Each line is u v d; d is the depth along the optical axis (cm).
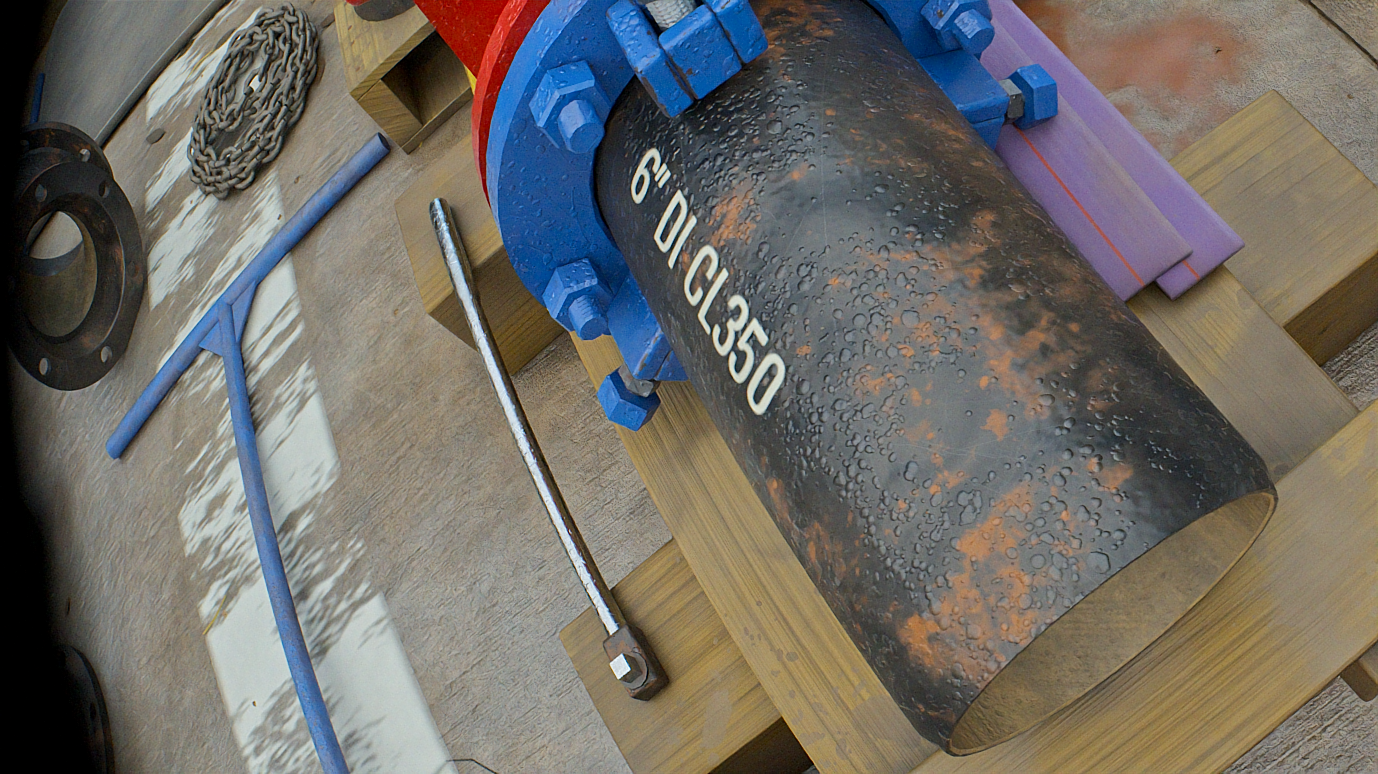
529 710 72.0
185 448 79.7
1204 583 50.3
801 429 38.6
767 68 43.8
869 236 40.4
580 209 46.6
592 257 49.3
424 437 81.3
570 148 39.7
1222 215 73.5
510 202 42.8
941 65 57.2
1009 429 37.4
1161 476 37.9
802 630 53.7
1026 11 98.1
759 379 39.5
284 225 88.2
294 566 75.4
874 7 54.1
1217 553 49.9
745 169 41.6
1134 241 60.4
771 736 61.4
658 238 42.7
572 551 62.0
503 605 75.5
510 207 42.9
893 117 44.4
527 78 39.3
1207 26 97.1
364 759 68.6
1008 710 46.6
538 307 81.0
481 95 41.9
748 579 54.7
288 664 67.5
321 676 71.3
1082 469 37.1
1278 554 52.8
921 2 54.1
